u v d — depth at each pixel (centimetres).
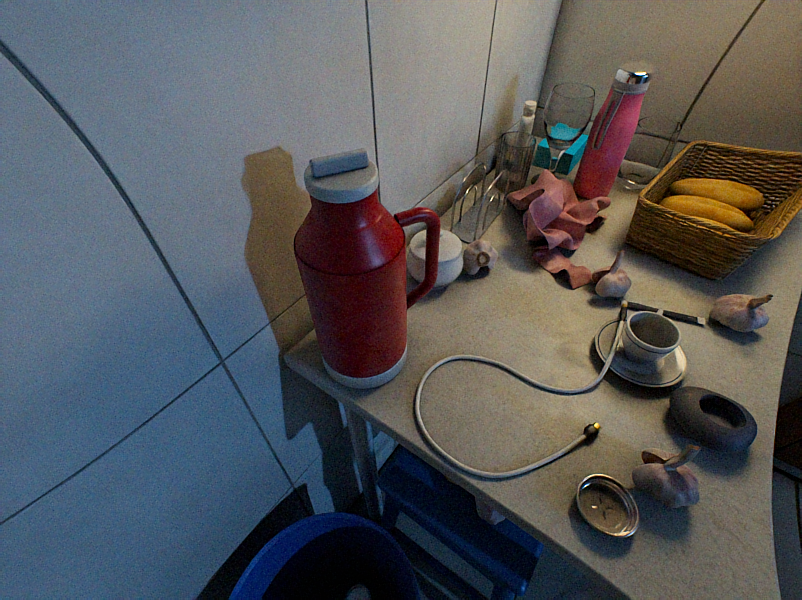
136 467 46.4
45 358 34.5
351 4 43.3
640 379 53.9
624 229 76.9
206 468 56.1
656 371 55.5
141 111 32.0
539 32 82.7
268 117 40.7
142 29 30.7
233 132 38.4
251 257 46.5
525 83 87.7
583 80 90.4
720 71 79.1
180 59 32.8
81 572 48.4
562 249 73.0
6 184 28.9
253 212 44.1
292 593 87.6
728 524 44.3
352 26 44.5
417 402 52.0
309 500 89.3
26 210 29.9
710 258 65.7
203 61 34.0
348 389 53.8
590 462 47.7
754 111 79.9
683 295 65.7
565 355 57.7
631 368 55.8
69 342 35.1
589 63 88.0
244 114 38.5
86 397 38.3
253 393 57.4
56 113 29.1
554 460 47.8
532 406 52.4
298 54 40.6
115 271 35.2
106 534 48.0
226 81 36.0
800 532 116.3
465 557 71.9
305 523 74.3
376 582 100.9
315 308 44.6
